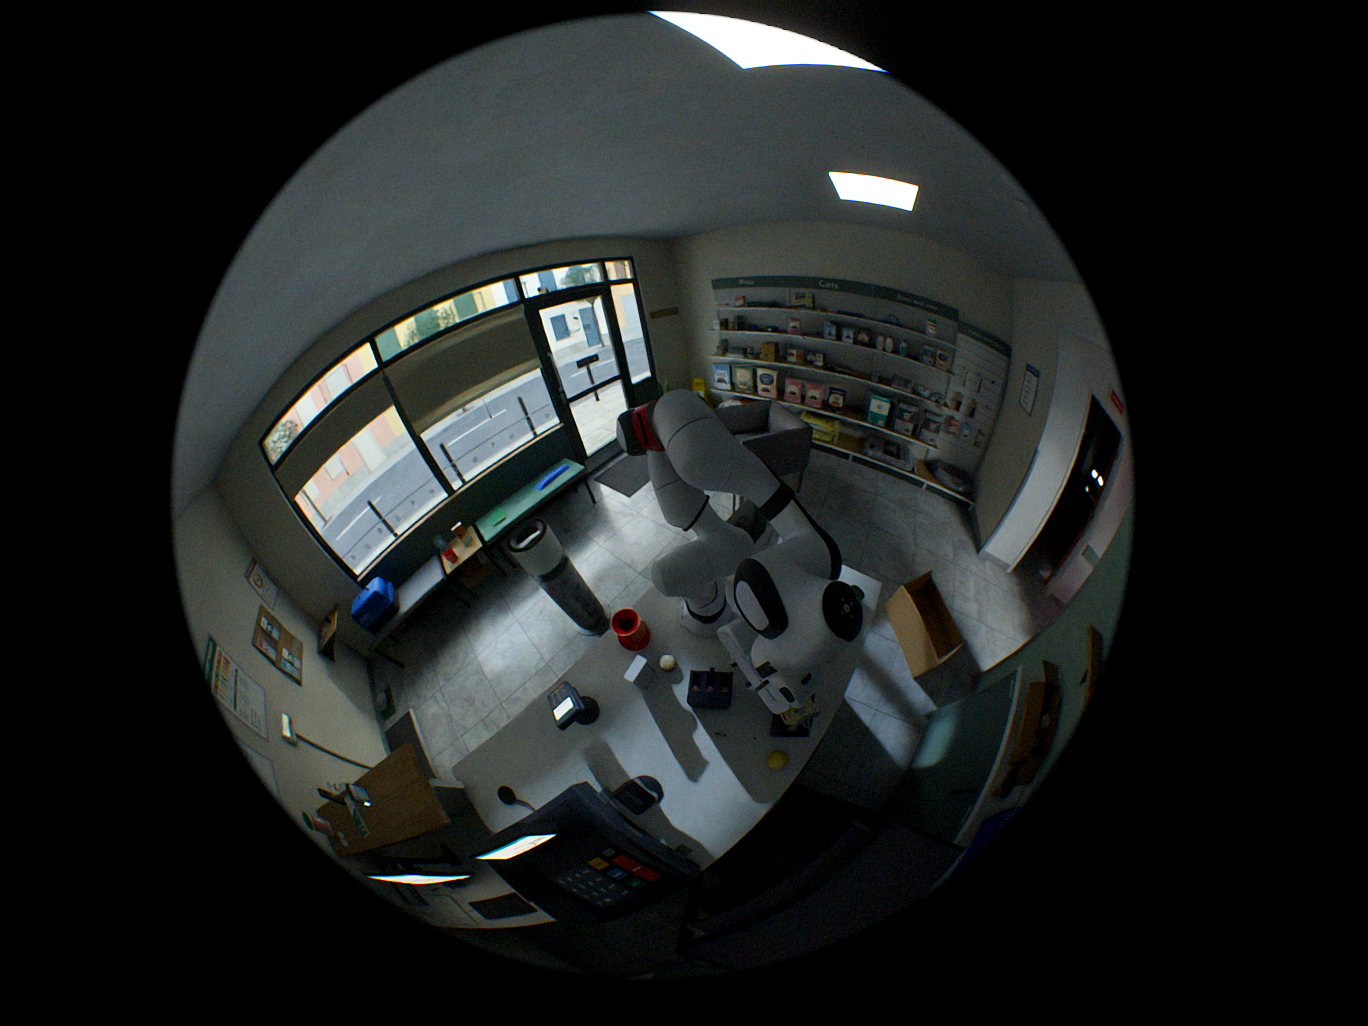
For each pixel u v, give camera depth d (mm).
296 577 799
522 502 2335
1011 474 848
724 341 3149
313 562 989
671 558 570
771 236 1888
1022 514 708
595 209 1247
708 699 502
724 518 1141
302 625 713
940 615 1094
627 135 398
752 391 3113
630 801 324
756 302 2387
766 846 413
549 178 647
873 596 709
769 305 2325
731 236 2156
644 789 355
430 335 1438
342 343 833
